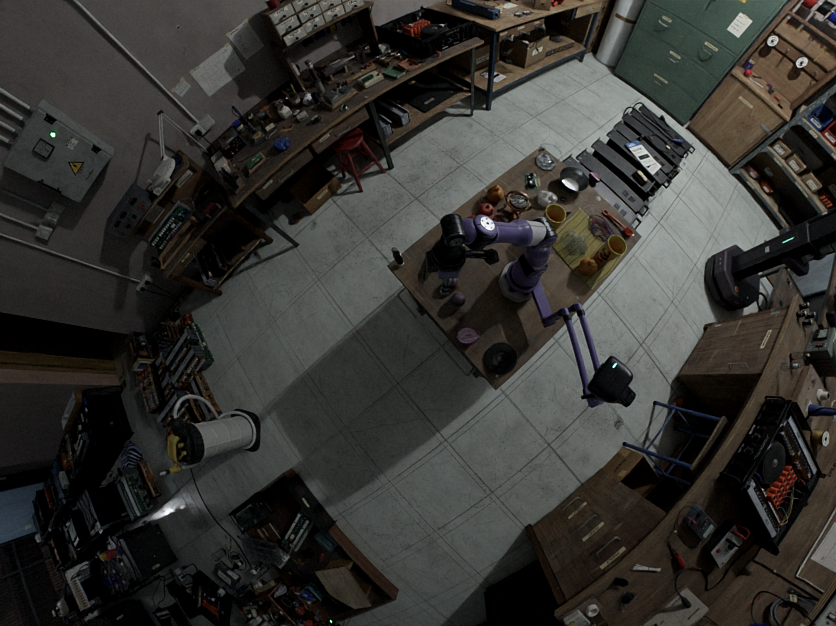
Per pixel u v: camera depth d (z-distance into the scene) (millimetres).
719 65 1088
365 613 1448
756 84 971
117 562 1307
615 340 1632
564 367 1658
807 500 420
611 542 860
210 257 1955
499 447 1621
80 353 1876
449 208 1989
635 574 652
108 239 1290
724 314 1489
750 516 534
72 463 1525
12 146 446
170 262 1549
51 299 1092
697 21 970
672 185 1761
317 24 1078
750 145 1301
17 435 1174
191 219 1486
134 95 837
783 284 1144
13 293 809
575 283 942
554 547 1108
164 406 1793
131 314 1869
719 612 452
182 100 1082
